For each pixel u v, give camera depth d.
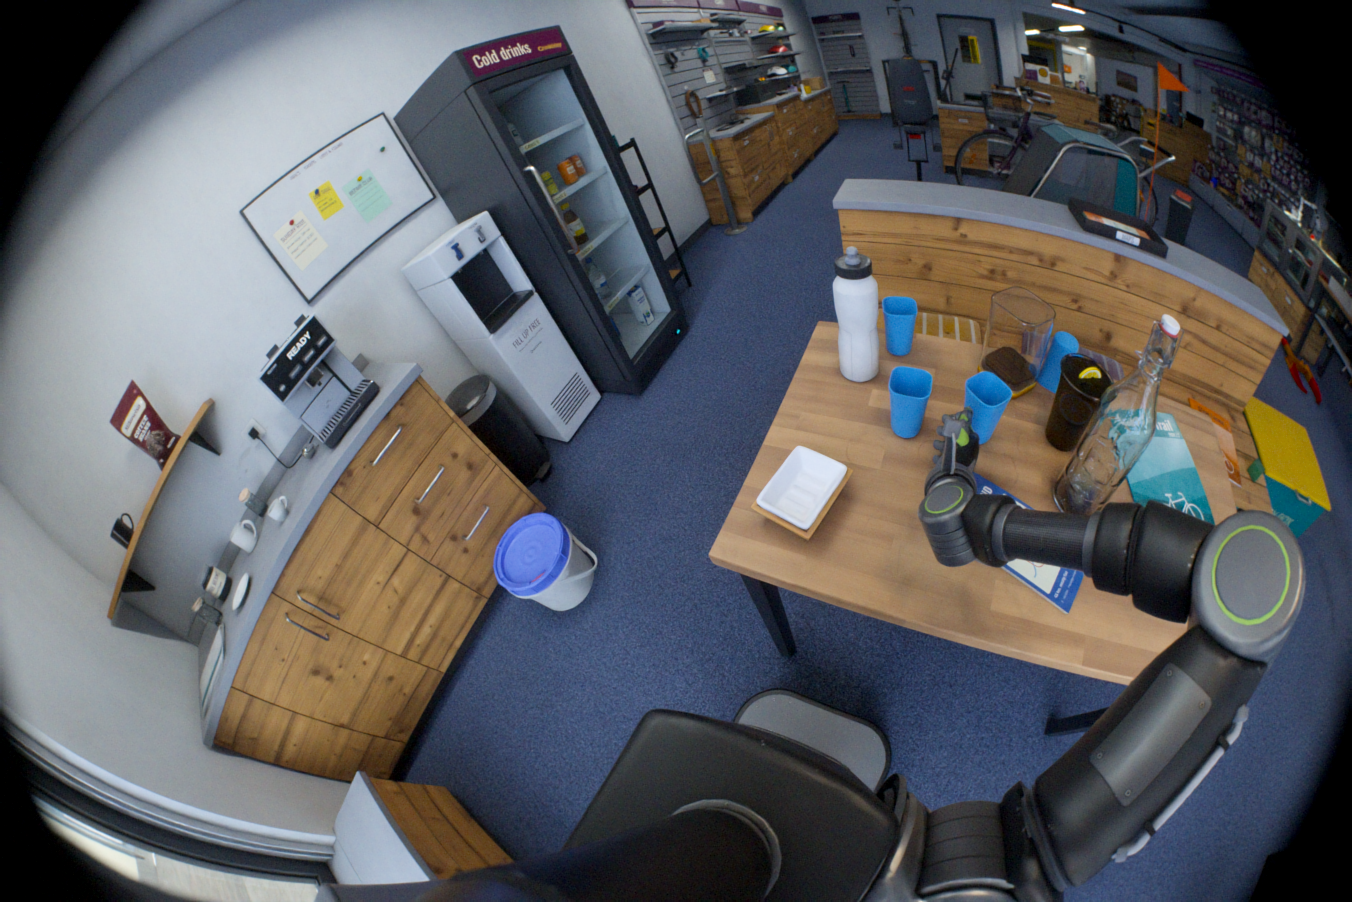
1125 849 0.055
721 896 0.076
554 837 0.977
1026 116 1.358
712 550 0.597
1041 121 1.706
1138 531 0.153
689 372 2.048
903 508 0.528
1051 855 0.086
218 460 0.891
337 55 0.653
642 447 1.846
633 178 2.328
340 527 0.963
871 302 0.553
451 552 1.330
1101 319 0.717
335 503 0.940
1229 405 0.456
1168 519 0.131
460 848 0.796
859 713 0.966
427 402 1.144
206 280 0.677
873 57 4.145
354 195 1.062
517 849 0.967
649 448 1.828
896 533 0.512
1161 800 0.054
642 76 2.036
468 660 1.485
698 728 0.202
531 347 1.689
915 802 0.169
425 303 1.497
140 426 0.517
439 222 1.443
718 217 3.120
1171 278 0.448
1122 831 0.063
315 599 0.905
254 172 0.665
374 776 1.075
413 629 1.228
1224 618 0.066
